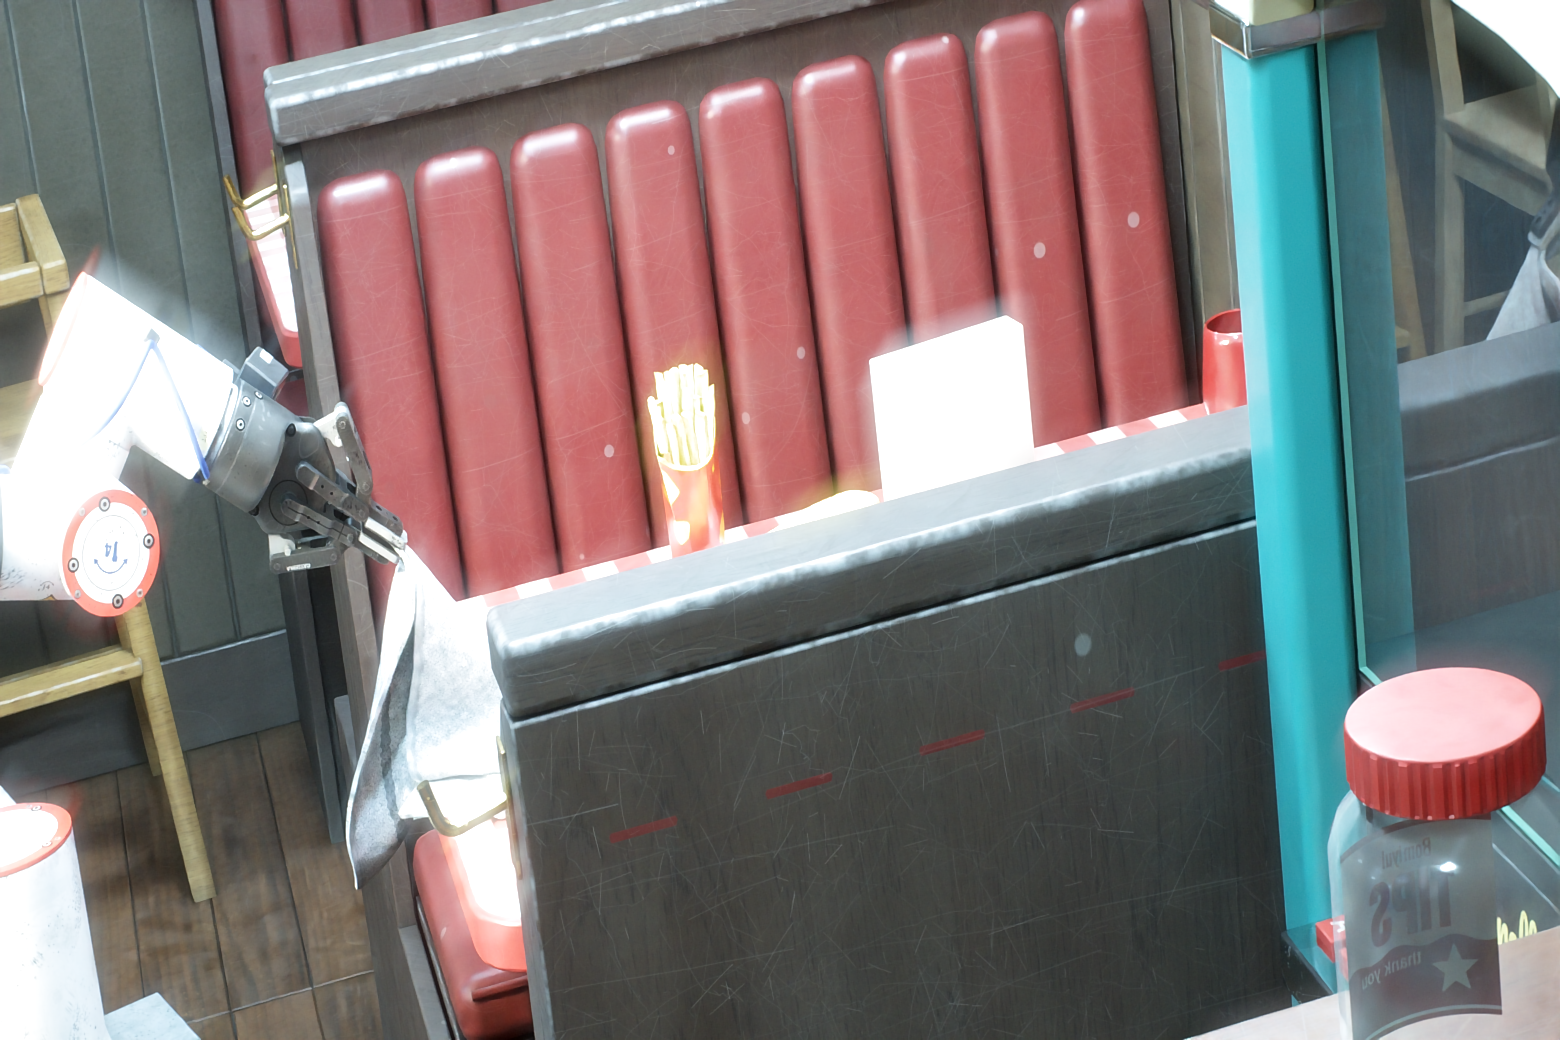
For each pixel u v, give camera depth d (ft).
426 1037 11.307
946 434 10.602
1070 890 7.378
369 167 11.675
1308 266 6.846
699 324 11.951
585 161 11.798
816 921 7.251
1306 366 6.892
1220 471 7.248
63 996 8.774
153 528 8.722
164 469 17.051
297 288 11.840
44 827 8.830
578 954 7.138
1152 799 7.377
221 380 9.105
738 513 12.092
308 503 9.268
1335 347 7.050
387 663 9.370
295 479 9.241
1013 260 12.180
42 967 8.724
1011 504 7.186
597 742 7.046
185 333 16.930
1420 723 4.485
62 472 8.828
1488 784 4.393
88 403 8.967
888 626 7.145
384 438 11.755
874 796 7.220
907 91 12.011
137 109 16.638
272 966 15.139
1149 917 7.437
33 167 16.583
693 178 11.904
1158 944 7.457
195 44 16.635
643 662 7.032
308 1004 14.766
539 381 11.904
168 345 9.054
